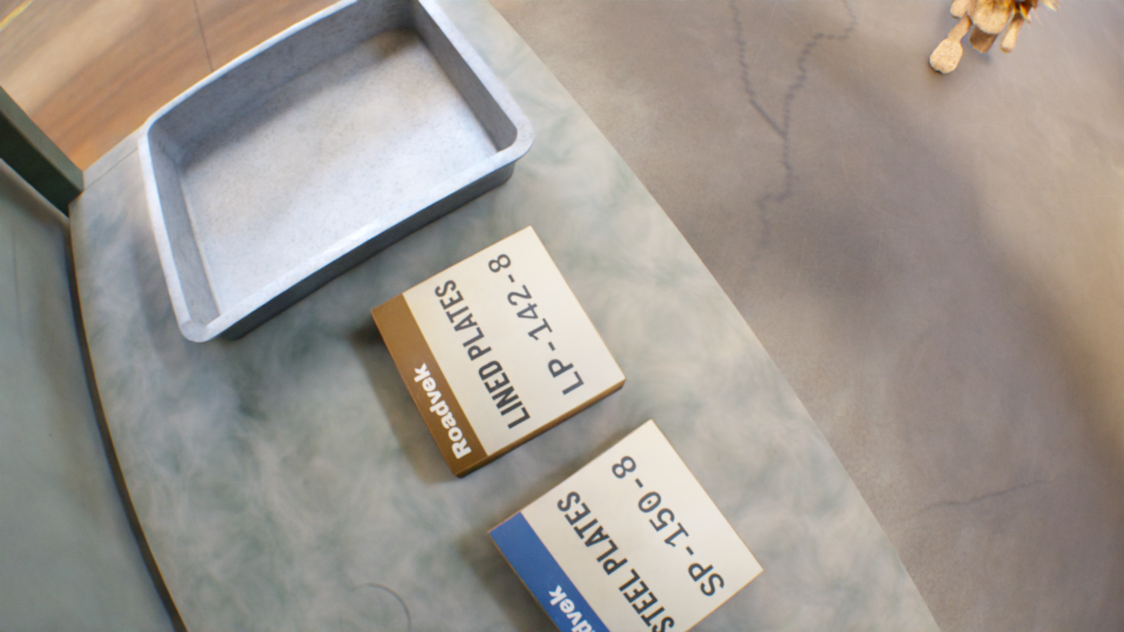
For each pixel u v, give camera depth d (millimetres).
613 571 463
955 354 759
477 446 494
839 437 718
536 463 525
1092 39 1082
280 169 612
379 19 656
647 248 594
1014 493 691
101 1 997
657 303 576
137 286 566
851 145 866
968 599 642
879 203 833
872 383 742
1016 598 637
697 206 817
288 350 550
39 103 890
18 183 535
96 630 361
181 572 470
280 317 560
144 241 584
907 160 864
